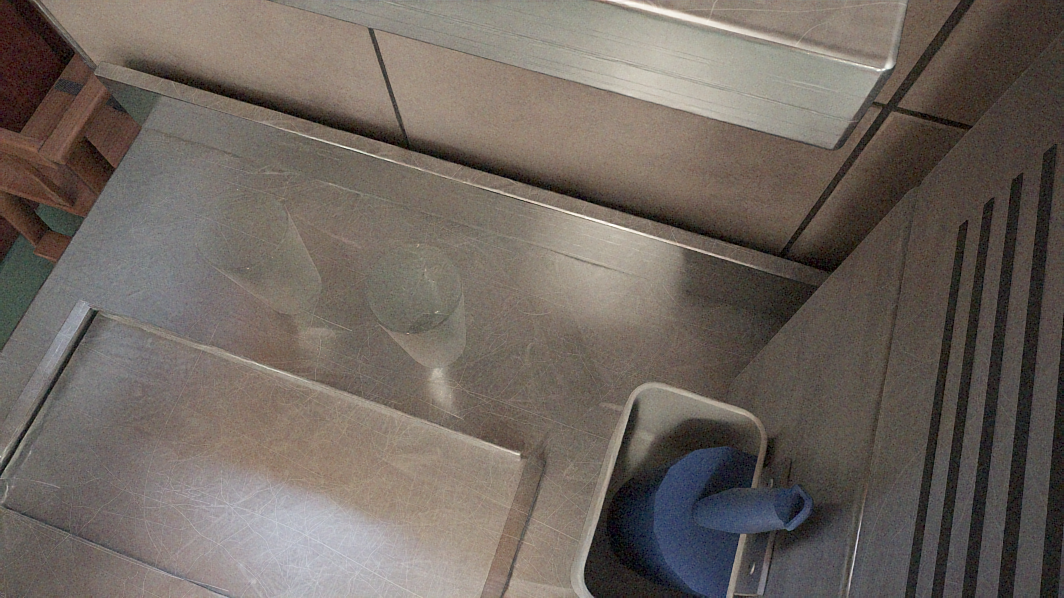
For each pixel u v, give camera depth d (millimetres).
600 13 156
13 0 1506
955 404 253
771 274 681
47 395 750
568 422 731
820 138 169
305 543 688
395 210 825
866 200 598
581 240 750
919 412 280
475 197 742
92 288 798
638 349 758
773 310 748
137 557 687
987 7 406
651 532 466
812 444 401
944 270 298
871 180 573
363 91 709
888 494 284
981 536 212
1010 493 204
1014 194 257
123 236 821
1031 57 425
